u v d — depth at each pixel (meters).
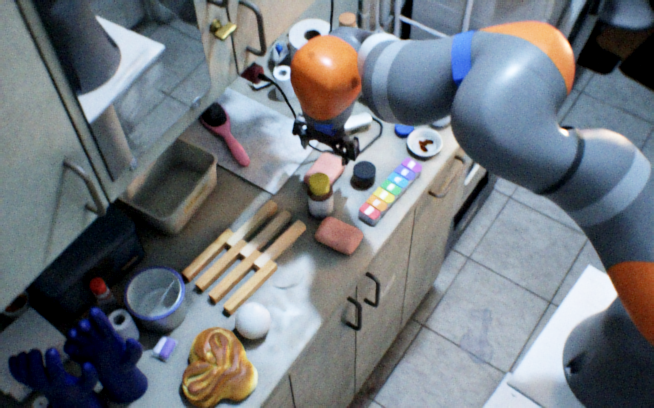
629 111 2.952
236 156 1.734
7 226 0.946
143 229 1.659
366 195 1.693
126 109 1.026
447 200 2.040
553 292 2.534
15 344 1.431
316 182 1.580
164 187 1.715
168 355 1.486
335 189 1.704
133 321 1.483
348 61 1.313
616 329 1.324
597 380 1.398
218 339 1.461
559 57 1.046
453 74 1.135
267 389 1.454
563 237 2.650
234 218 1.669
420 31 2.582
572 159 1.048
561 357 1.503
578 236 2.650
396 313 2.182
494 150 1.033
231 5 1.125
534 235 2.657
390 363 2.412
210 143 1.777
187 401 1.445
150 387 1.462
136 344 1.284
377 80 1.197
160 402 1.445
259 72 1.555
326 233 1.610
